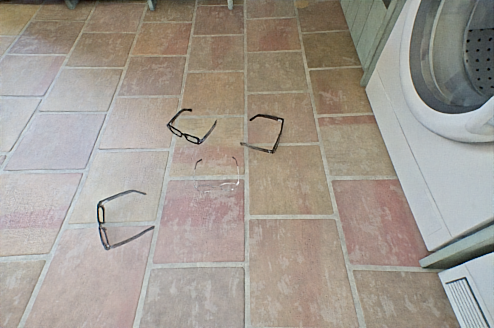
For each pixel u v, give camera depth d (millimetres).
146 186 858
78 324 660
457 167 602
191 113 1030
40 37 1319
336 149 914
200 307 666
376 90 954
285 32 1305
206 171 881
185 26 1359
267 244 742
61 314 674
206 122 1002
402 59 713
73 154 937
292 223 773
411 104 672
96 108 1056
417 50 687
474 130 455
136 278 708
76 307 680
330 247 734
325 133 955
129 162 912
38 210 826
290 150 918
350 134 948
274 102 1049
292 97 1061
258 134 962
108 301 683
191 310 663
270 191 832
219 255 730
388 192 820
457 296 618
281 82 1113
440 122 578
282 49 1234
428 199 697
